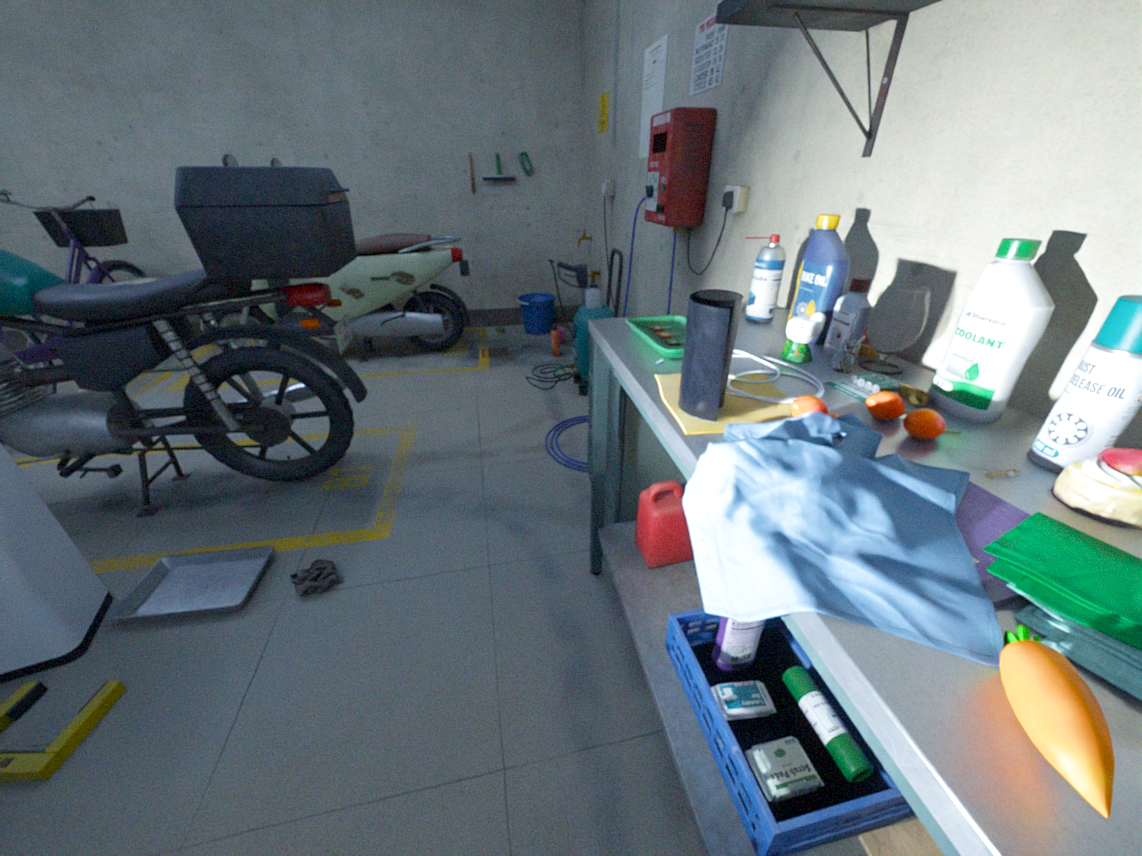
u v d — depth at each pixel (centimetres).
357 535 170.2
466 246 371.0
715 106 153.4
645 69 210.4
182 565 156.0
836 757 83.5
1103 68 58.8
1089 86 60.3
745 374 82.2
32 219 312.8
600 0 269.9
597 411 122.8
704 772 85.0
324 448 193.9
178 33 282.7
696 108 150.7
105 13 273.1
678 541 125.4
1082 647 34.2
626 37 232.1
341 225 158.3
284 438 182.7
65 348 149.7
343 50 300.4
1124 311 47.9
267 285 291.5
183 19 280.2
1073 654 34.0
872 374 78.9
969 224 76.8
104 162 305.4
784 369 85.0
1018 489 52.5
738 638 95.5
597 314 256.3
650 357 90.6
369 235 354.6
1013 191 70.0
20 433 158.8
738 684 95.1
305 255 143.0
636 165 234.9
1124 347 48.2
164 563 154.2
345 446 194.3
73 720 108.5
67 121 292.6
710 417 66.3
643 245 235.6
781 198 124.1
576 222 377.6
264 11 285.0
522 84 326.5
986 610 36.3
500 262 381.7
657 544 124.0
